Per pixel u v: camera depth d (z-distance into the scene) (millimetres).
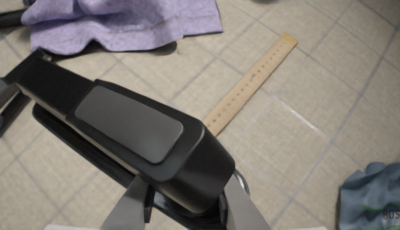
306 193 400
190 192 118
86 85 155
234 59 482
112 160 175
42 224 362
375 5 564
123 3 461
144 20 473
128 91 138
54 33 481
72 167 398
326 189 403
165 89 454
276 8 534
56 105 154
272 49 486
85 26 472
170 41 458
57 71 170
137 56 475
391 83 484
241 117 442
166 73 465
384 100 468
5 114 412
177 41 491
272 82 468
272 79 471
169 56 478
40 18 457
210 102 449
